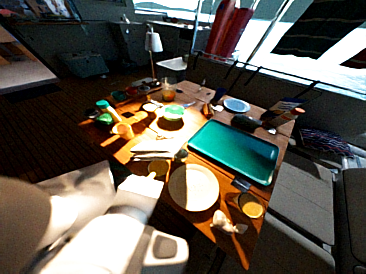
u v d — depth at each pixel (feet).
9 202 0.165
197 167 1.491
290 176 2.357
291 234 1.743
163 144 1.326
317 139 2.760
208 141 1.834
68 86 6.580
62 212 1.089
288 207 1.981
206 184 1.374
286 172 2.415
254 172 1.530
